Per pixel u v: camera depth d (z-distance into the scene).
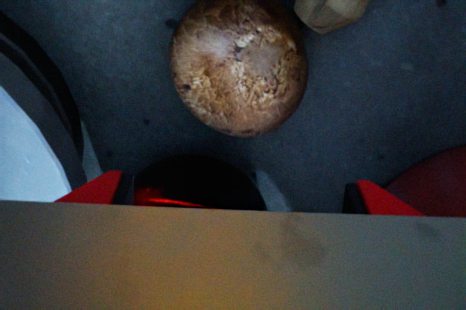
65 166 0.193
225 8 0.199
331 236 0.056
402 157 0.253
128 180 0.111
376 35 0.226
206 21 0.198
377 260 0.053
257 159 0.255
